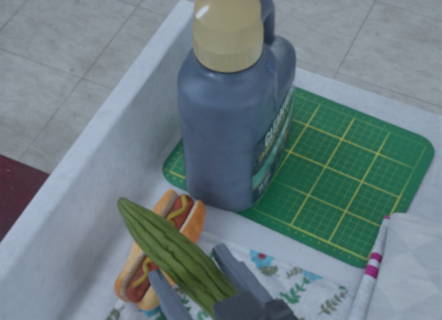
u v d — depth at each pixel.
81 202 0.996
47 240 0.957
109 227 1.033
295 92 1.163
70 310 0.975
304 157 1.096
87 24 2.415
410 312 0.943
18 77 2.298
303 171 1.083
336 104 1.149
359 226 1.033
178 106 0.927
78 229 0.994
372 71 2.291
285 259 1.010
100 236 1.022
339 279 0.993
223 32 0.830
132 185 1.063
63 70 2.311
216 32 0.832
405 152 1.099
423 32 2.376
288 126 1.064
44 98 2.252
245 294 0.634
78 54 2.346
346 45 2.350
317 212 1.046
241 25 0.832
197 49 0.871
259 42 0.865
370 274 0.985
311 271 1.000
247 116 0.895
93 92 2.262
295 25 2.400
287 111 1.027
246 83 0.886
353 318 0.951
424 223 1.014
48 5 2.465
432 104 2.218
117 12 2.443
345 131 1.121
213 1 0.853
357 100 1.156
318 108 1.145
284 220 1.040
